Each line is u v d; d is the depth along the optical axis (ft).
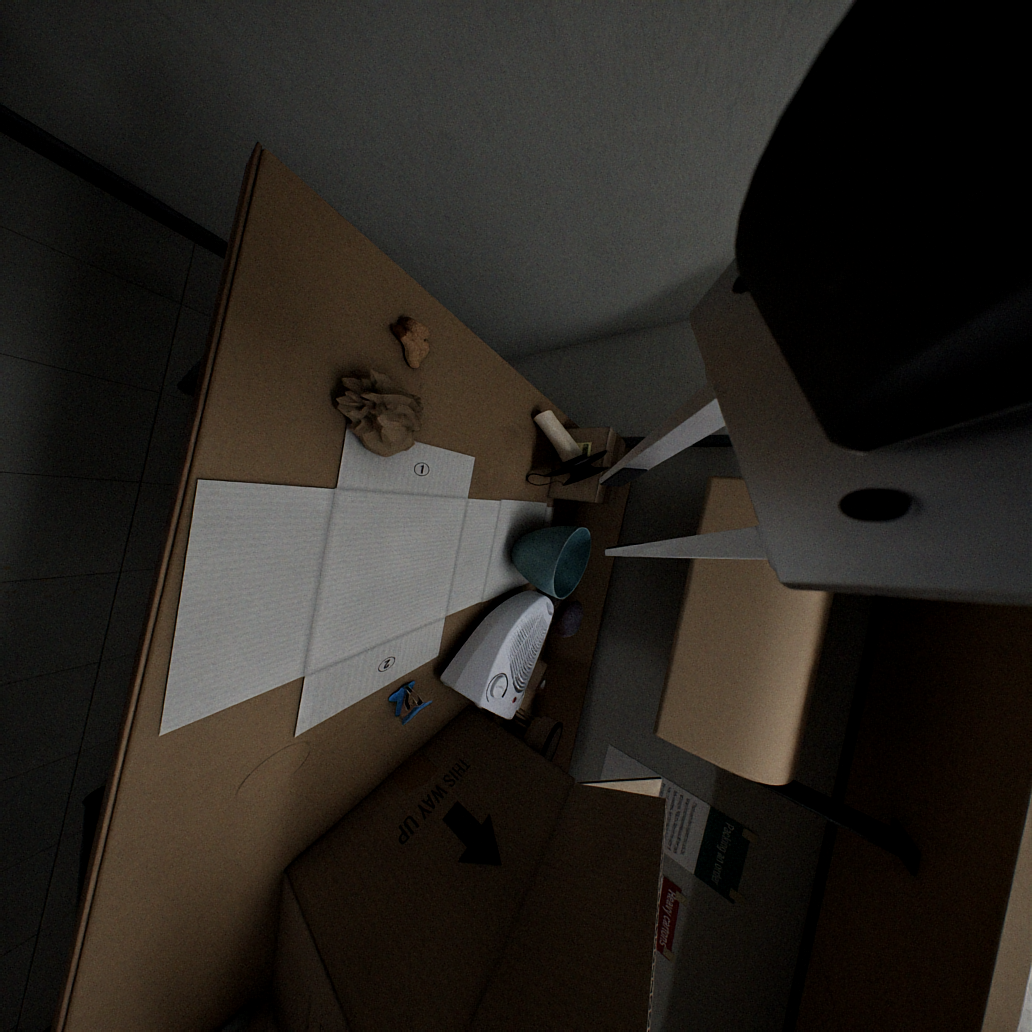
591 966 0.710
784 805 1.739
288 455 0.728
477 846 1.017
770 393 0.170
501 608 1.588
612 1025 0.615
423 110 1.289
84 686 2.137
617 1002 0.643
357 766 1.087
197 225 2.056
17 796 1.986
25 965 2.144
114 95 1.374
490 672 1.266
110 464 2.058
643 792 1.336
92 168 1.713
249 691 0.743
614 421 2.646
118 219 1.910
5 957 2.064
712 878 1.872
